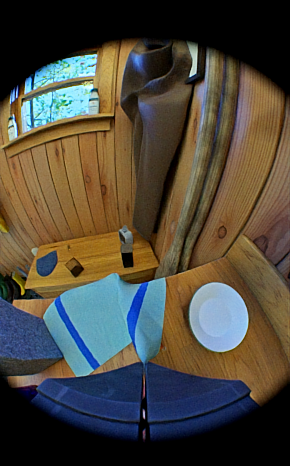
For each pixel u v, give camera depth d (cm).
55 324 10.4
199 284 18.3
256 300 14.8
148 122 27.4
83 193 66.9
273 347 7.0
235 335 9.9
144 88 20.0
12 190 40.4
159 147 31.0
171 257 36.5
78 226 81.9
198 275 19.7
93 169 59.0
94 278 62.4
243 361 7.4
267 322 11.0
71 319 11.9
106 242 85.8
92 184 65.3
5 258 65.3
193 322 12.0
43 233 72.3
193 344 11.0
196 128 22.7
